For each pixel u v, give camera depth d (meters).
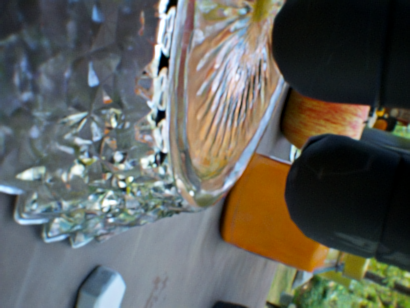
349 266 0.374
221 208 0.391
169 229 0.300
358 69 0.099
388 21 0.096
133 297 0.281
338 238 0.110
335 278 0.522
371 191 0.105
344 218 0.107
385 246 0.107
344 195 0.106
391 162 0.107
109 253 0.237
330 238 0.111
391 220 0.104
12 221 0.165
